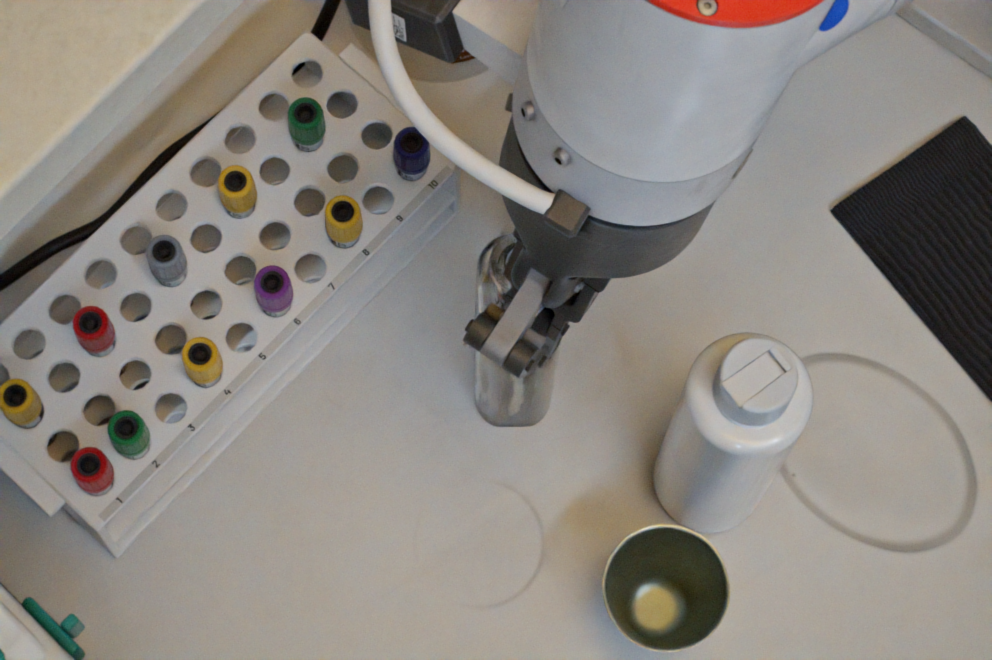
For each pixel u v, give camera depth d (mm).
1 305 994
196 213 947
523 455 977
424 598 957
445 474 974
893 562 965
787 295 1002
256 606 954
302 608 954
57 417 918
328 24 1006
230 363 927
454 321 995
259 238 944
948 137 1021
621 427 982
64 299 970
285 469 973
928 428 984
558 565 962
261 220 946
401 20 695
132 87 451
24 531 962
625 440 980
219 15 462
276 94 1001
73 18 448
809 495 974
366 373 987
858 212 1010
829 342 995
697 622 931
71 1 449
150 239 978
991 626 958
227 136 1020
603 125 634
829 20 602
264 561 960
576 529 967
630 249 714
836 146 1024
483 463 975
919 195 1013
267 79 966
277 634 951
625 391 987
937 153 1019
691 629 932
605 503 971
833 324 998
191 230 945
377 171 954
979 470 979
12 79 444
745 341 816
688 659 951
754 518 970
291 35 1036
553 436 980
